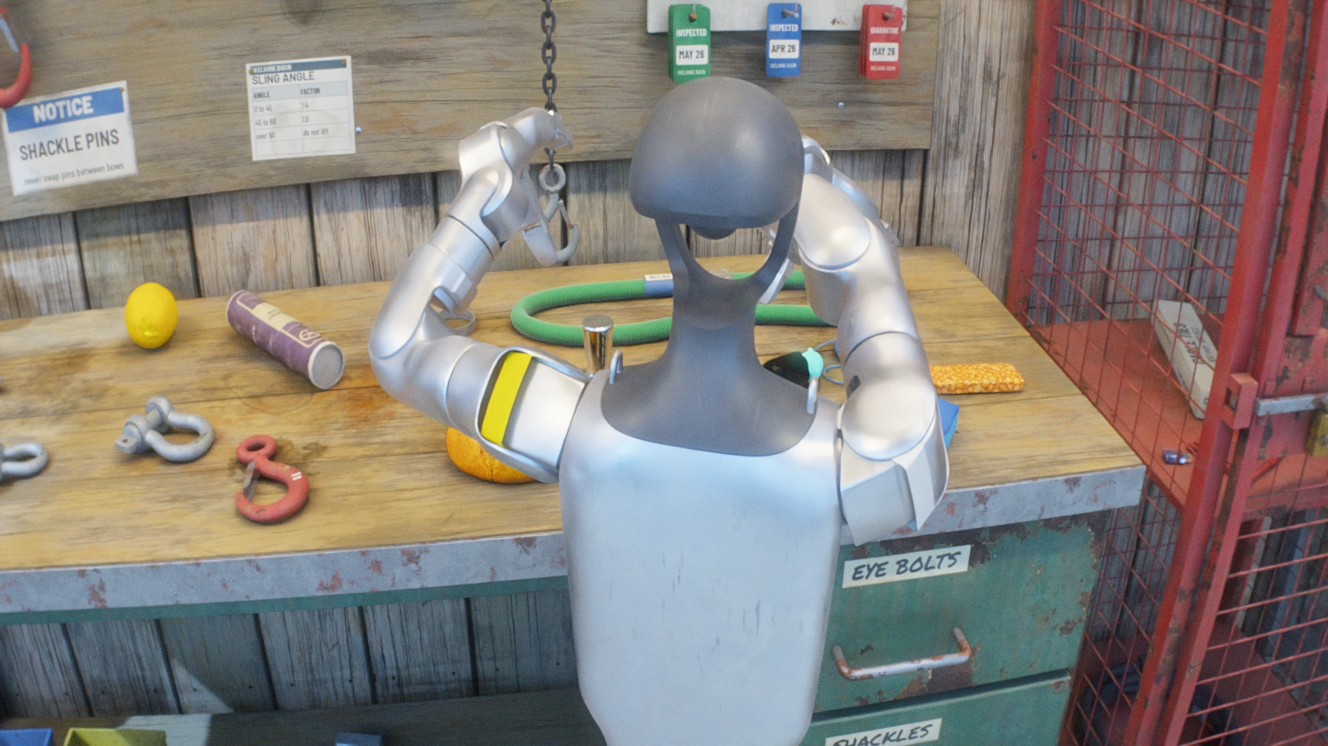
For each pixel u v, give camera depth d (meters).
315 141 1.436
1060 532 1.177
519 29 1.425
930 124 1.572
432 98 1.443
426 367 0.874
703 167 0.649
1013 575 1.189
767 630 0.761
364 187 1.510
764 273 0.761
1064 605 1.223
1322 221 1.052
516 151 1.009
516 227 0.989
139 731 1.549
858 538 0.756
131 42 1.332
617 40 1.453
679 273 0.773
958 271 1.583
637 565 0.765
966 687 1.271
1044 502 1.135
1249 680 1.956
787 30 1.452
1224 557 1.224
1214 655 2.025
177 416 1.177
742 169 0.648
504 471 1.098
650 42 1.461
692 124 0.656
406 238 1.550
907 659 1.211
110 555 0.995
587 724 1.797
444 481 1.117
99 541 1.013
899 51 1.458
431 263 0.942
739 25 1.455
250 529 1.040
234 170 1.431
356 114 1.433
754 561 0.738
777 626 0.758
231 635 1.770
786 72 1.474
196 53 1.357
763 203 0.655
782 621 0.755
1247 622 2.040
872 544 1.136
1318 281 1.083
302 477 1.088
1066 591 1.215
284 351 1.287
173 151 1.404
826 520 0.728
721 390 0.727
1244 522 2.029
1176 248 1.768
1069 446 1.174
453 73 1.434
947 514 1.117
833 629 1.174
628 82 1.479
